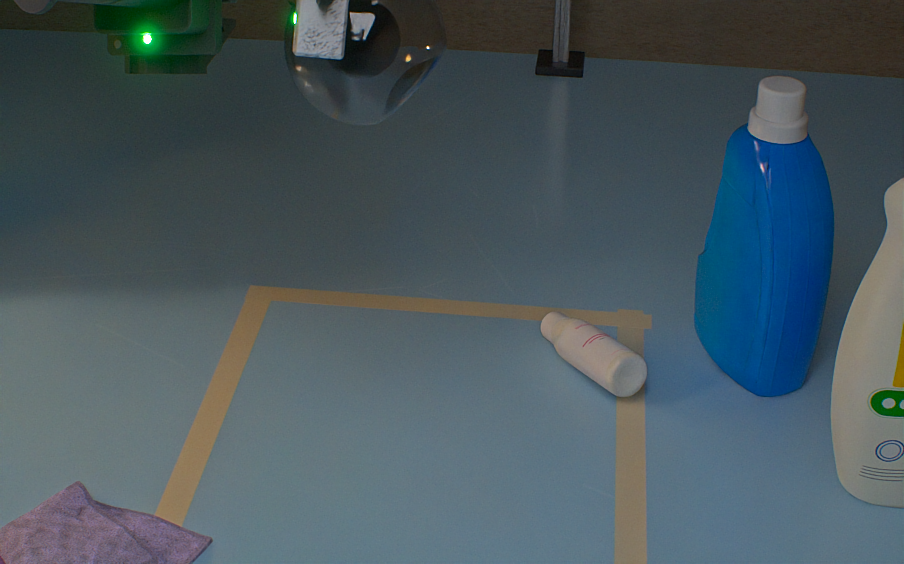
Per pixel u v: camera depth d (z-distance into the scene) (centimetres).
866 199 161.8
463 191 161.9
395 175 164.9
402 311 141.0
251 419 126.0
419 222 155.8
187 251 150.1
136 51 82.4
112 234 152.8
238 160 167.6
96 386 129.7
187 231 153.6
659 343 136.9
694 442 124.1
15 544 107.5
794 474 120.5
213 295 142.9
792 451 123.1
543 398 129.2
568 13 186.6
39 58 192.6
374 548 112.3
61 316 139.3
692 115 179.6
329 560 111.1
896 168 168.4
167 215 156.4
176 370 132.1
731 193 125.9
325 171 165.5
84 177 163.7
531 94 184.1
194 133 173.5
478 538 113.5
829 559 111.6
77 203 158.5
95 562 106.2
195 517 115.0
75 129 174.2
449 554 111.9
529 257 149.9
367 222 155.7
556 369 133.1
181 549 111.0
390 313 140.6
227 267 147.5
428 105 180.9
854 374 111.2
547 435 124.7
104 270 146.7
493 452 122.6
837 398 114.3
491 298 143.2
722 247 128.7
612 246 152.1
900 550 112.5
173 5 81.0
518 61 193.0
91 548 107.6
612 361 125.8
